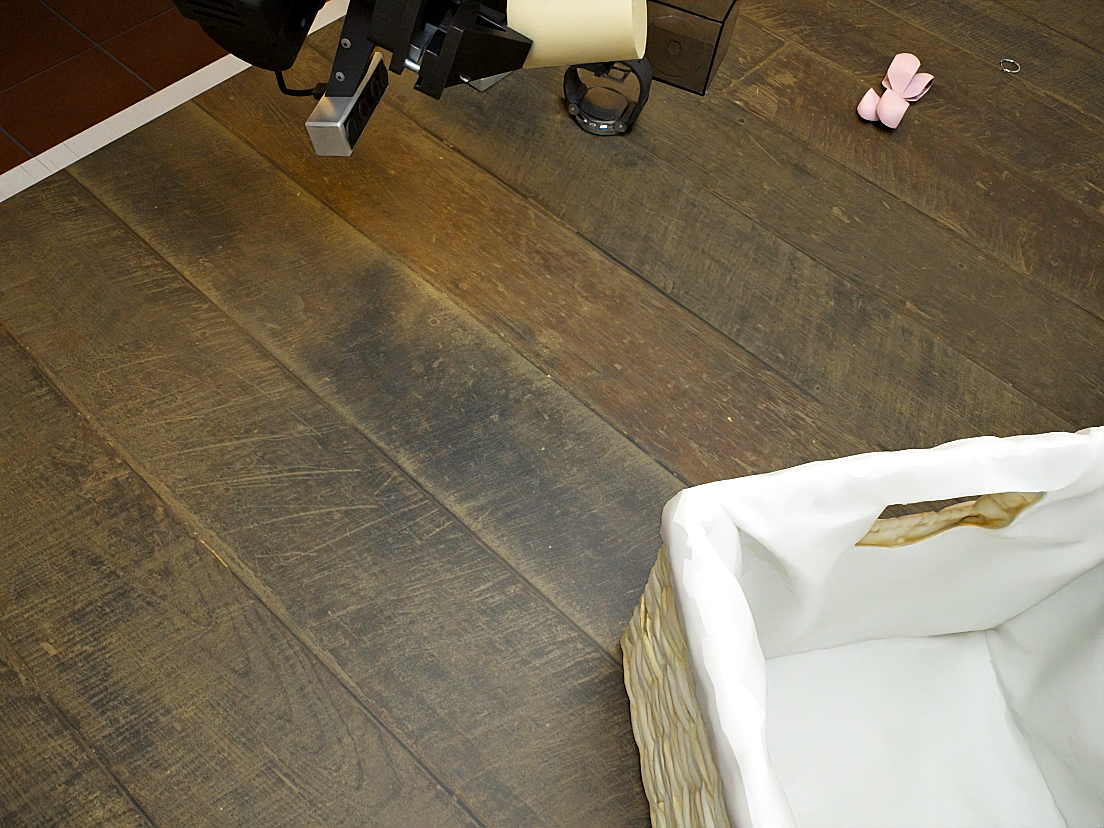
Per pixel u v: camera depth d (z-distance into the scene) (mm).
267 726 460
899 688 478
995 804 450
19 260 613
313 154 691
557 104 745
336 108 529
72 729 452
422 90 469
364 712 467
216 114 707
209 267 622
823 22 838
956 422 598
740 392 598
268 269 625
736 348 618
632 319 625
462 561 517
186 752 450
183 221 643
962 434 593
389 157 695
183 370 574
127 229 635
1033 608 450
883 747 462
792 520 328
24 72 1828
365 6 481
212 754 451
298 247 638
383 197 671
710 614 297
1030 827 439
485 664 486
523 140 718
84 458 535
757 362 613
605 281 643
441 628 495
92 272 612
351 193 671
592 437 570
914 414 599
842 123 759
